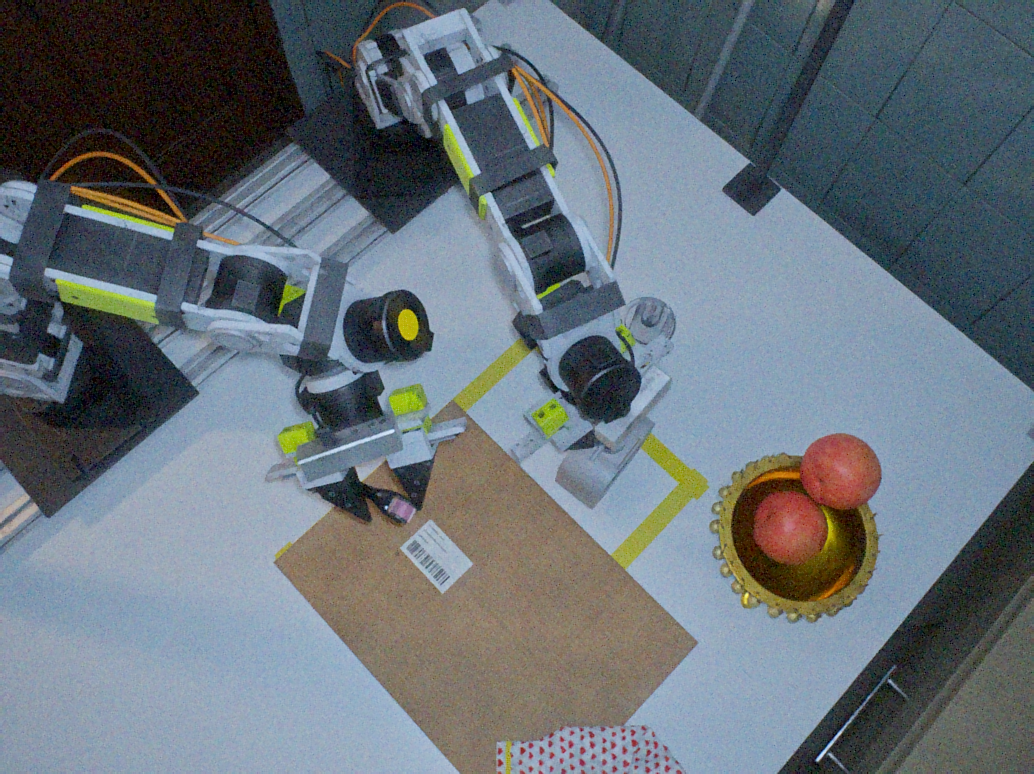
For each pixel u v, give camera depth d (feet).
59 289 2.281
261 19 6.489
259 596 3.455
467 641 3.397
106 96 5.976
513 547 3.527
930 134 5.245
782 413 3.757
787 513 3.234
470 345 3.842
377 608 3.435
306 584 3.462
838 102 5.622
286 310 2.565
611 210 2.754
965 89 4.853
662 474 3.654
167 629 3.404
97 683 3.330
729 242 4.043
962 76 4.812
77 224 2.318
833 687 3.370
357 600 3.444
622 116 4.277
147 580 3.468
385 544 3.523
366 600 3.445
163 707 3.305
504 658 3.378
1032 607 3.638
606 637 3.411
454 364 3.810
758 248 4.034
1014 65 4.534
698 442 3.705
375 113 3.688
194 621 3.417
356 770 3.241
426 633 3.405
